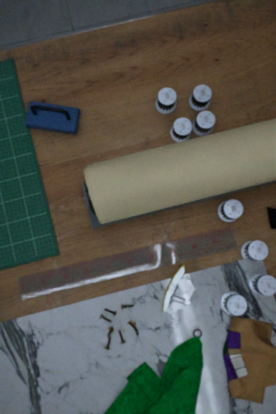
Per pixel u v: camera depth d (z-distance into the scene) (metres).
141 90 0.880
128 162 0.667
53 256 0.820
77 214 0.834
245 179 0.678
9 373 0.781
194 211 0.834
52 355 0.786
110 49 0.896
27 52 0.896
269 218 0.826
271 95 0.877
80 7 1.853
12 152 0.854
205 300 0.803
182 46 0.897
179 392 0.746
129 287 0.809
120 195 0.653
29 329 0.794
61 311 0.800
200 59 0.892
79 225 0.830
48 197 0.840
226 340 0.780
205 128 0.821
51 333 0.793
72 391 0.775
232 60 0.891
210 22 0.907
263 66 0.888
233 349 0.771
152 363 0.783
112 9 1.851
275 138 0.663
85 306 0.802
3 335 0.793
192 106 0.870
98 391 0.775
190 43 0.898
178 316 0.798
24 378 0.779
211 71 0.887
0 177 0.845
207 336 0.791
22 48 0.898
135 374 0.770
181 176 0.656
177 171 0.654
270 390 0.774
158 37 0.901
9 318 0.800
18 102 0.873
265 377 0.764
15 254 0.818
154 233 0.827
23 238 0.823
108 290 0.808
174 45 0.898
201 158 0.658
